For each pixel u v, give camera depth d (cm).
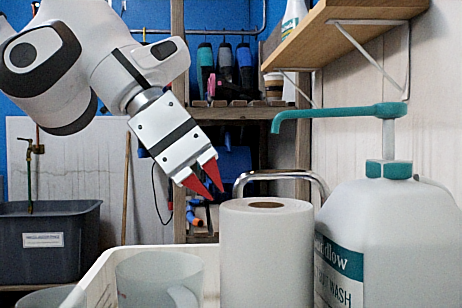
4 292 232.3
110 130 251.9
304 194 119.0
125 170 242.9
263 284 40.2
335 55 91.1
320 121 109.9
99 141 251.7
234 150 172.2
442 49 55.1
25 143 248.9
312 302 43.2
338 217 42.6
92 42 47.8
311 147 118.8
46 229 195.9
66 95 49.4
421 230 37.9
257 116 118.0
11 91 45.7
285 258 40.2
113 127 251.9
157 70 48.6
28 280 198.5
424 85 59.6
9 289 195.7
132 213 254.9
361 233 38.3
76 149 251.1
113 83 46.7
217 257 113.0
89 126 250.9
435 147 57.0
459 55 51.6
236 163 168.7
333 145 99.6
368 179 44.4
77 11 48.3
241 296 41.3
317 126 112.7
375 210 38.9
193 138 47.6
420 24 60.5
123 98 48.0
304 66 105.2
